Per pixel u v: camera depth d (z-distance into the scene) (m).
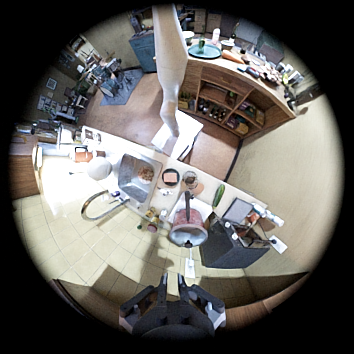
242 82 0.291
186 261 0.302
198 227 0.254
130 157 0.577
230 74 0.278
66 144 0.337
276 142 0.395
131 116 1.336
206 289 0.152
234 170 1.034
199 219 0.308
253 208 0.347
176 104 0.279
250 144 0.796
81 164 0.640
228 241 0.242
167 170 0.436
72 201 0.265
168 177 0.408
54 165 0.307
